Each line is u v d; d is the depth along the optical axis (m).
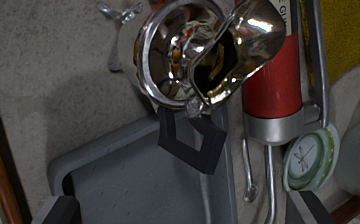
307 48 0.586
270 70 0.497
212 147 0.346
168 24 0.360
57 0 0.400
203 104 0.353
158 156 0.500
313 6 0.507
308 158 0.640
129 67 0.372
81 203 0.461
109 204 0.480
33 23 0.393
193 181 0.537
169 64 0.364
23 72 0.399
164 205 0.522
